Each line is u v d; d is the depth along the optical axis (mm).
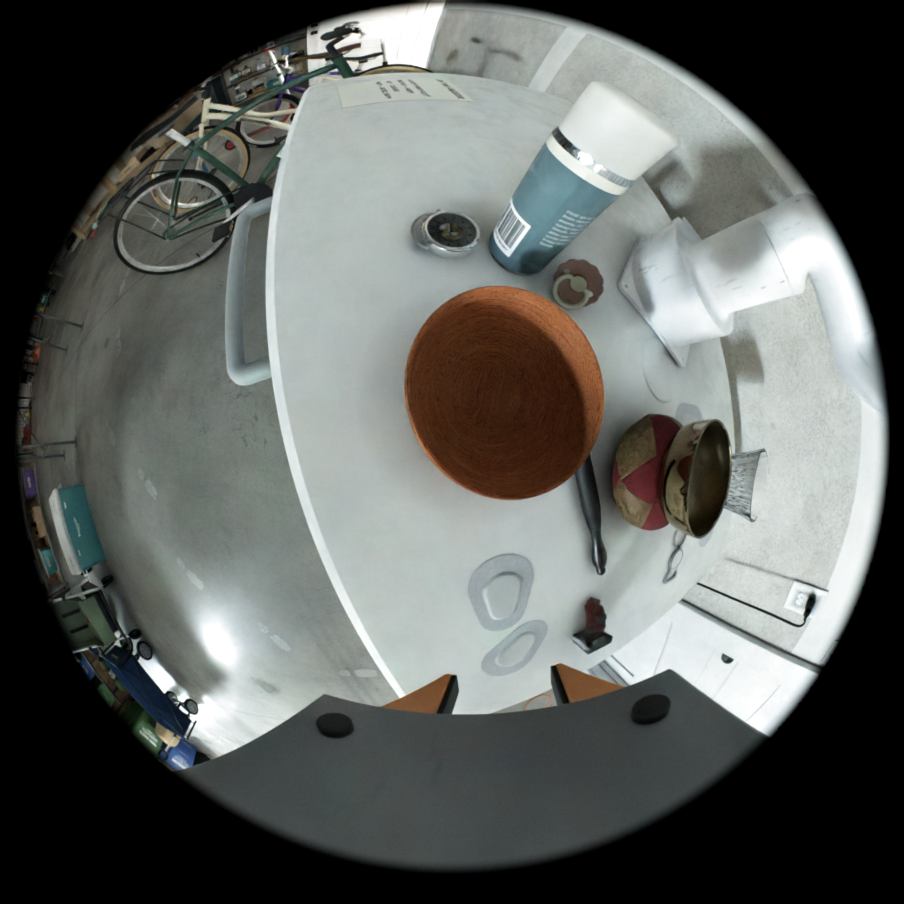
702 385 250
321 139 146
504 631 201
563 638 216
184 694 647
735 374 324
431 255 179
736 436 349
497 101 184
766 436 270
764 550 260
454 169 178
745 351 284
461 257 181
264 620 902
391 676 184
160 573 750
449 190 179
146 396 740
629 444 181
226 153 642
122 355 656
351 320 170
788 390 201
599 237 212
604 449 213
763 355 243
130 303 632
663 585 248
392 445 178
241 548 888
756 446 298
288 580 935
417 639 185
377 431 176
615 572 224
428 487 184
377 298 172
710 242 119
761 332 232
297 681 925
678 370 236
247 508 897
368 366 173
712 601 391
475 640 196
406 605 183
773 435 252
